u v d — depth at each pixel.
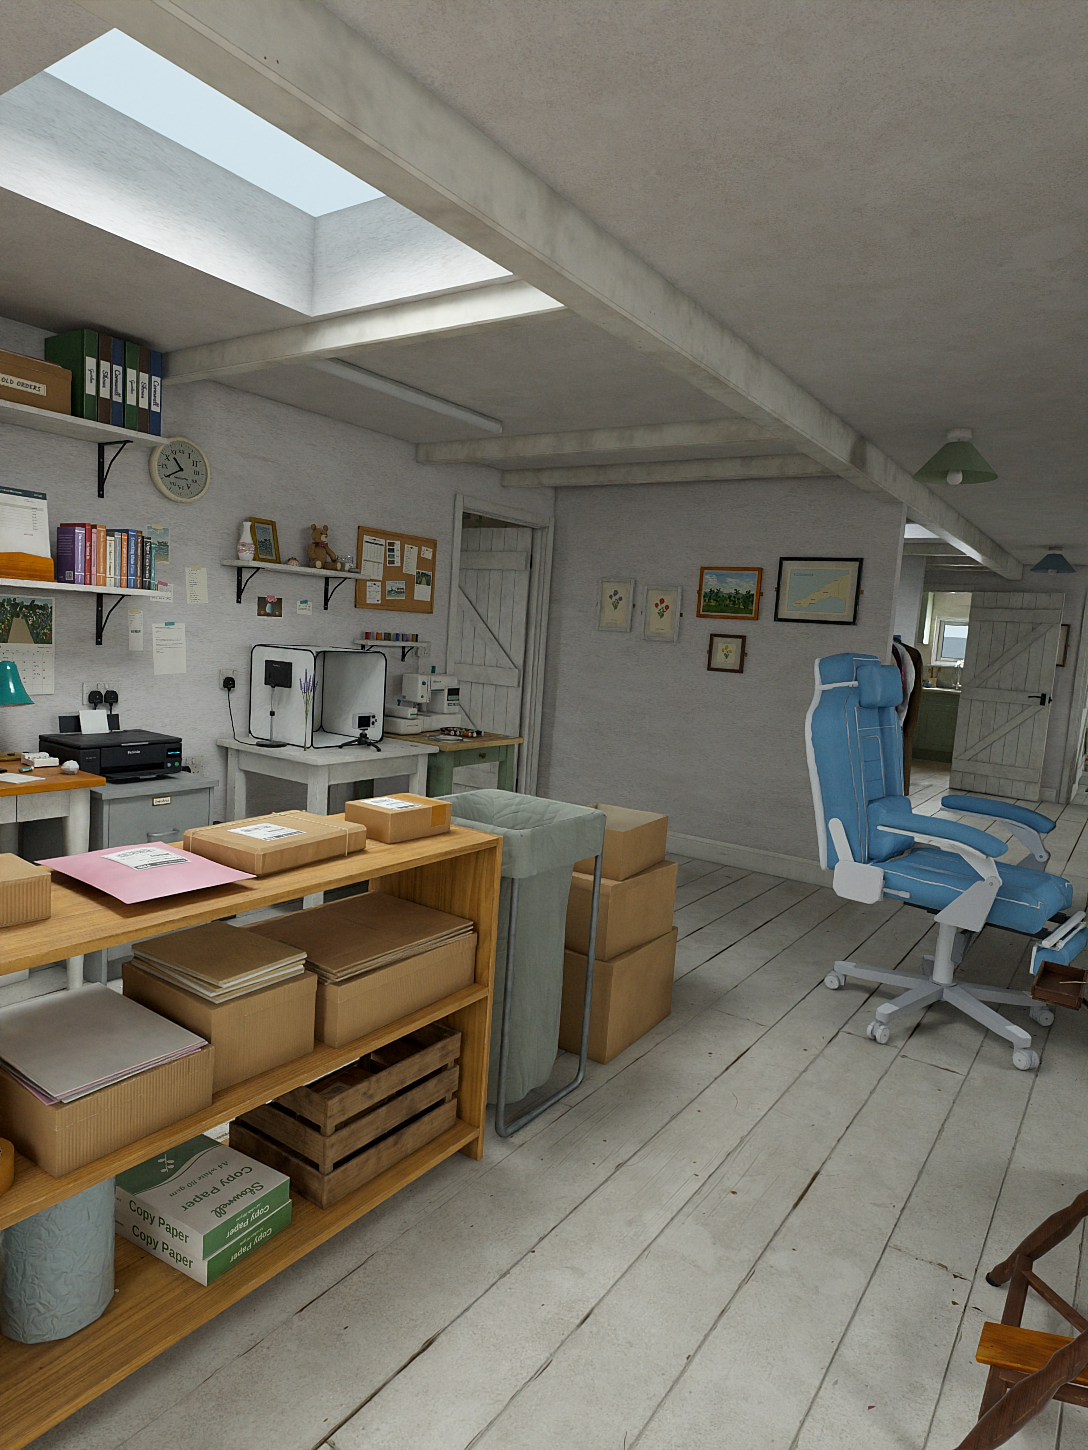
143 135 2.313
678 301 2.401
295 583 4.182
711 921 4.189
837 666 3.291
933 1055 2.941
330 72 1.399
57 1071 1.388
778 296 2.395
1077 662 8.314
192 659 3.784
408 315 2.636
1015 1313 1.651
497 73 1.513
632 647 5.567
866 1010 3.272
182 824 3.197
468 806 2.625
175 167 2.393
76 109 2.172
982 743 8.726
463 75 1.525
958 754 8.897
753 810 5.172
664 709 5.464
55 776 2.845
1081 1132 2.517
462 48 1.453
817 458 3.697
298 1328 1.639
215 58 1.280
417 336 2.641
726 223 1.998
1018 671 8.498
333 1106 1.820
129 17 1.203
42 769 2.945
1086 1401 1.426
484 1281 1.789
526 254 1.878
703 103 1.558
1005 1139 2.454
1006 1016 3.305
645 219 2.005
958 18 1.308
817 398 3.346
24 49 1.536
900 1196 2.163
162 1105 1.461
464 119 1.654
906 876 3.066
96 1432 1.408
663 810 5.506
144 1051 1.469
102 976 3.012
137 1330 1.500
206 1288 1.602
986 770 8.708
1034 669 8.404
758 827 5.161
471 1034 2.173
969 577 8.811
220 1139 2.207
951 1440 1.498
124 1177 1.734
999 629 8.598
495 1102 2.368
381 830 1.971
